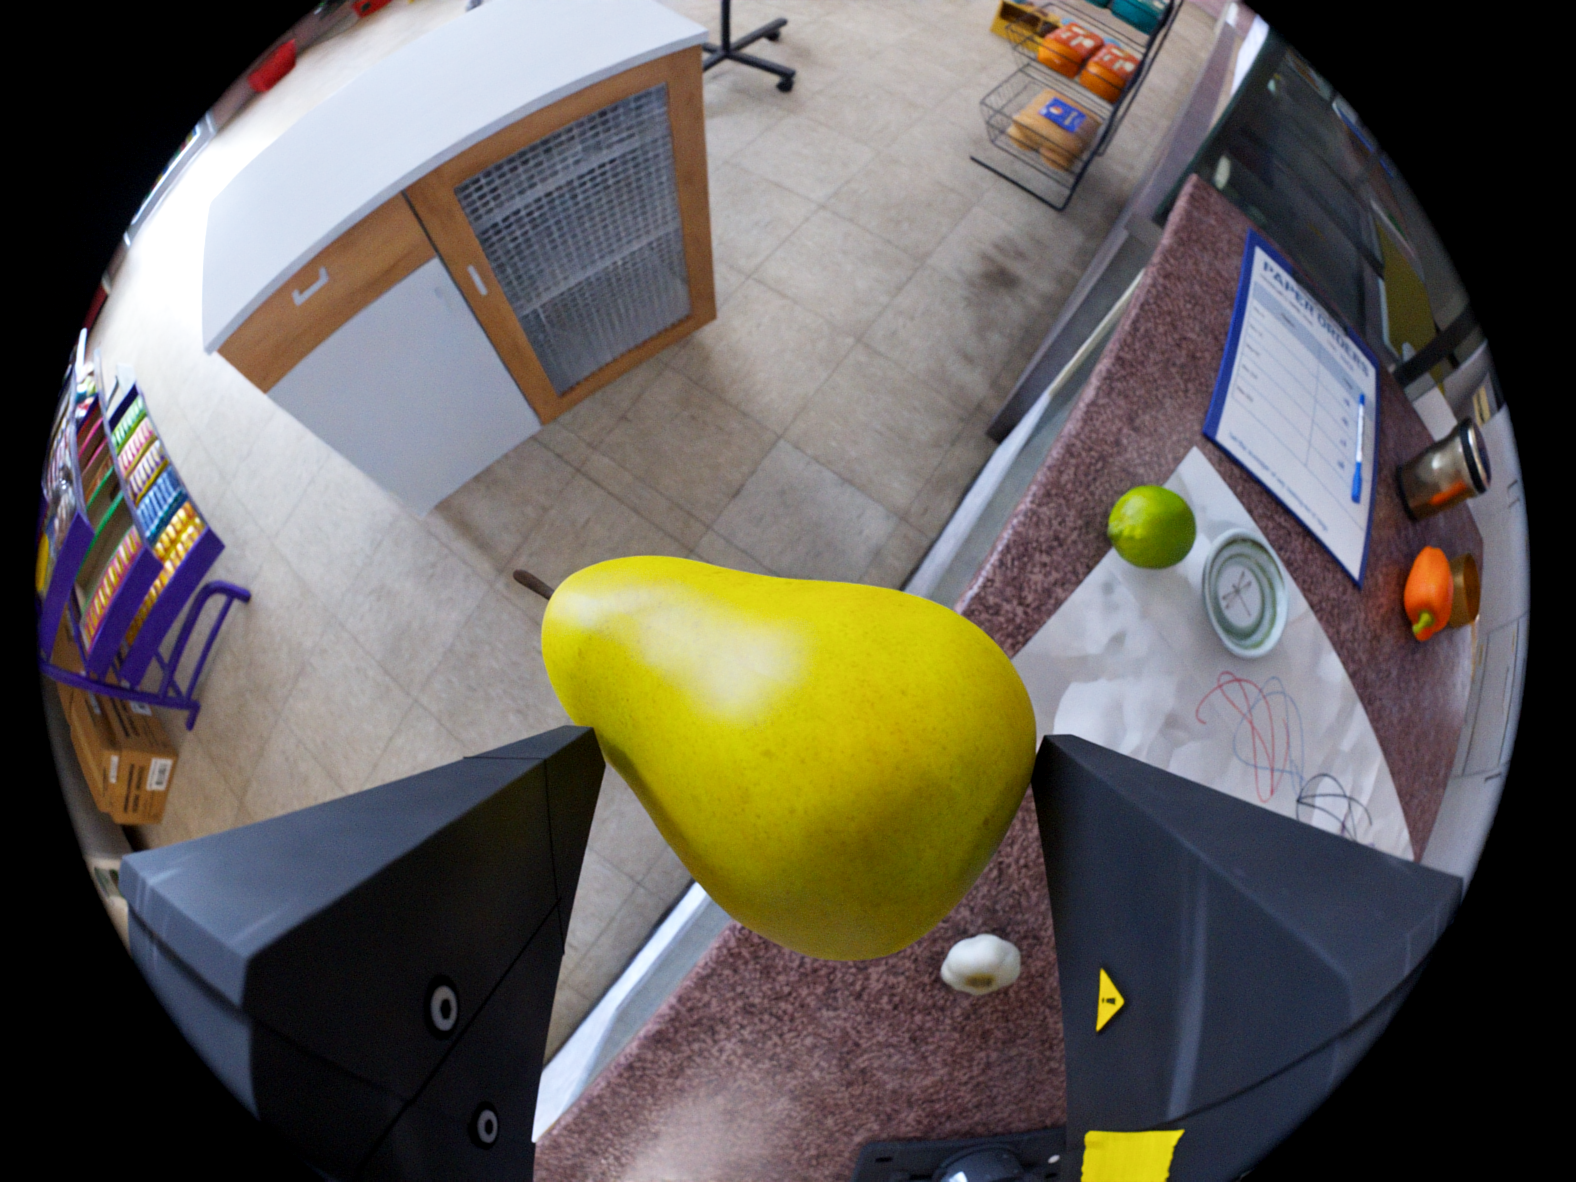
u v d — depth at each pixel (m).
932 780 0.093
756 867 0.097
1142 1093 0.051
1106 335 0.863
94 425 1.025
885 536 1.467
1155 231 0.707
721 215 1.609
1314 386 0.504
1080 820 0.092
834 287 1.576
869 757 0.093
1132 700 0.445
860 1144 0.376
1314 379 0.505
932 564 1.136
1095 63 1.171
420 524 1.433
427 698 1.364
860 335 1.553
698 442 1.489
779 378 1.524
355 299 0.735
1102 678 0.447
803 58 1.767
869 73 1.762
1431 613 0.420
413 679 1.370
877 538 1.465
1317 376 0.507
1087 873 0.086
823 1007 0.400
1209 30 2.255
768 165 1.651
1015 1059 0.393
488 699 1.371
